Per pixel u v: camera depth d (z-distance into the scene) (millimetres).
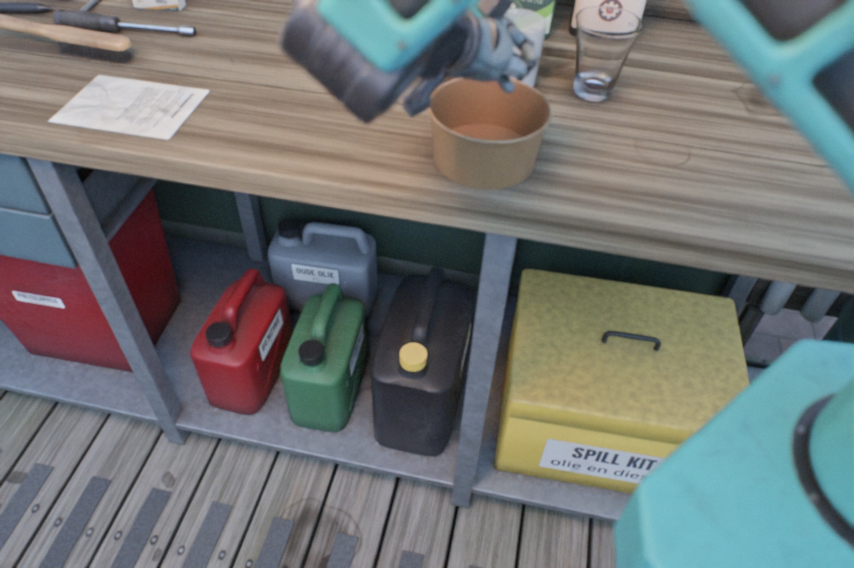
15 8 1094
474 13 583
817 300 1470
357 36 411
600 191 813
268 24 1094
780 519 471
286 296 1485
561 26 1116
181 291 1700
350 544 1354
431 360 1259
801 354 575
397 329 1311
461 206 791
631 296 1360
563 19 1135
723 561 450
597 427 1192
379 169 831
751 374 1596
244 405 1420
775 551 455
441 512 1409
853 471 449
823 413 502
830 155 324
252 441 1414
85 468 1454
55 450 1481
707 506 477
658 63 1038
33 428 1517
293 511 1402
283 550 1342
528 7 1042
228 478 1449
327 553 1342
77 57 1006
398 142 872
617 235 771
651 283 1609
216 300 1682
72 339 1454
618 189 817
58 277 1275
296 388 1320
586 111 936
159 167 852
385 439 1378
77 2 1136
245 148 855
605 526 1397
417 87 635
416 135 884
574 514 1413
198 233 1839
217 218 1776
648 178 834
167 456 1480
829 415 486
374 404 1307
